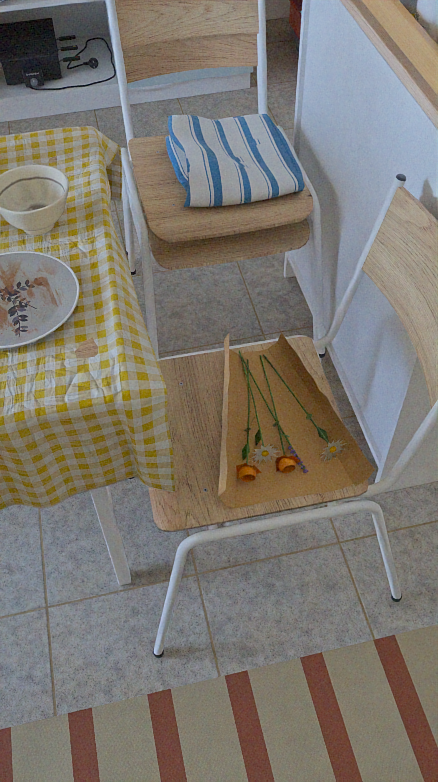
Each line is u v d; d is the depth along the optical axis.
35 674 1.476
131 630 1.529
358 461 1.224
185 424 1.318
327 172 1.667
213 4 1.653
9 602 1.573
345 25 1.401
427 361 1.132
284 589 1.580
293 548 1.641
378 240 1.239
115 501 1.725
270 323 2.084
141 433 1.017
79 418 0.972
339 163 1.577
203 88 2.861
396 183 1.166
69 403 0.955
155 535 1.667
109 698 1.444
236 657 1.490
